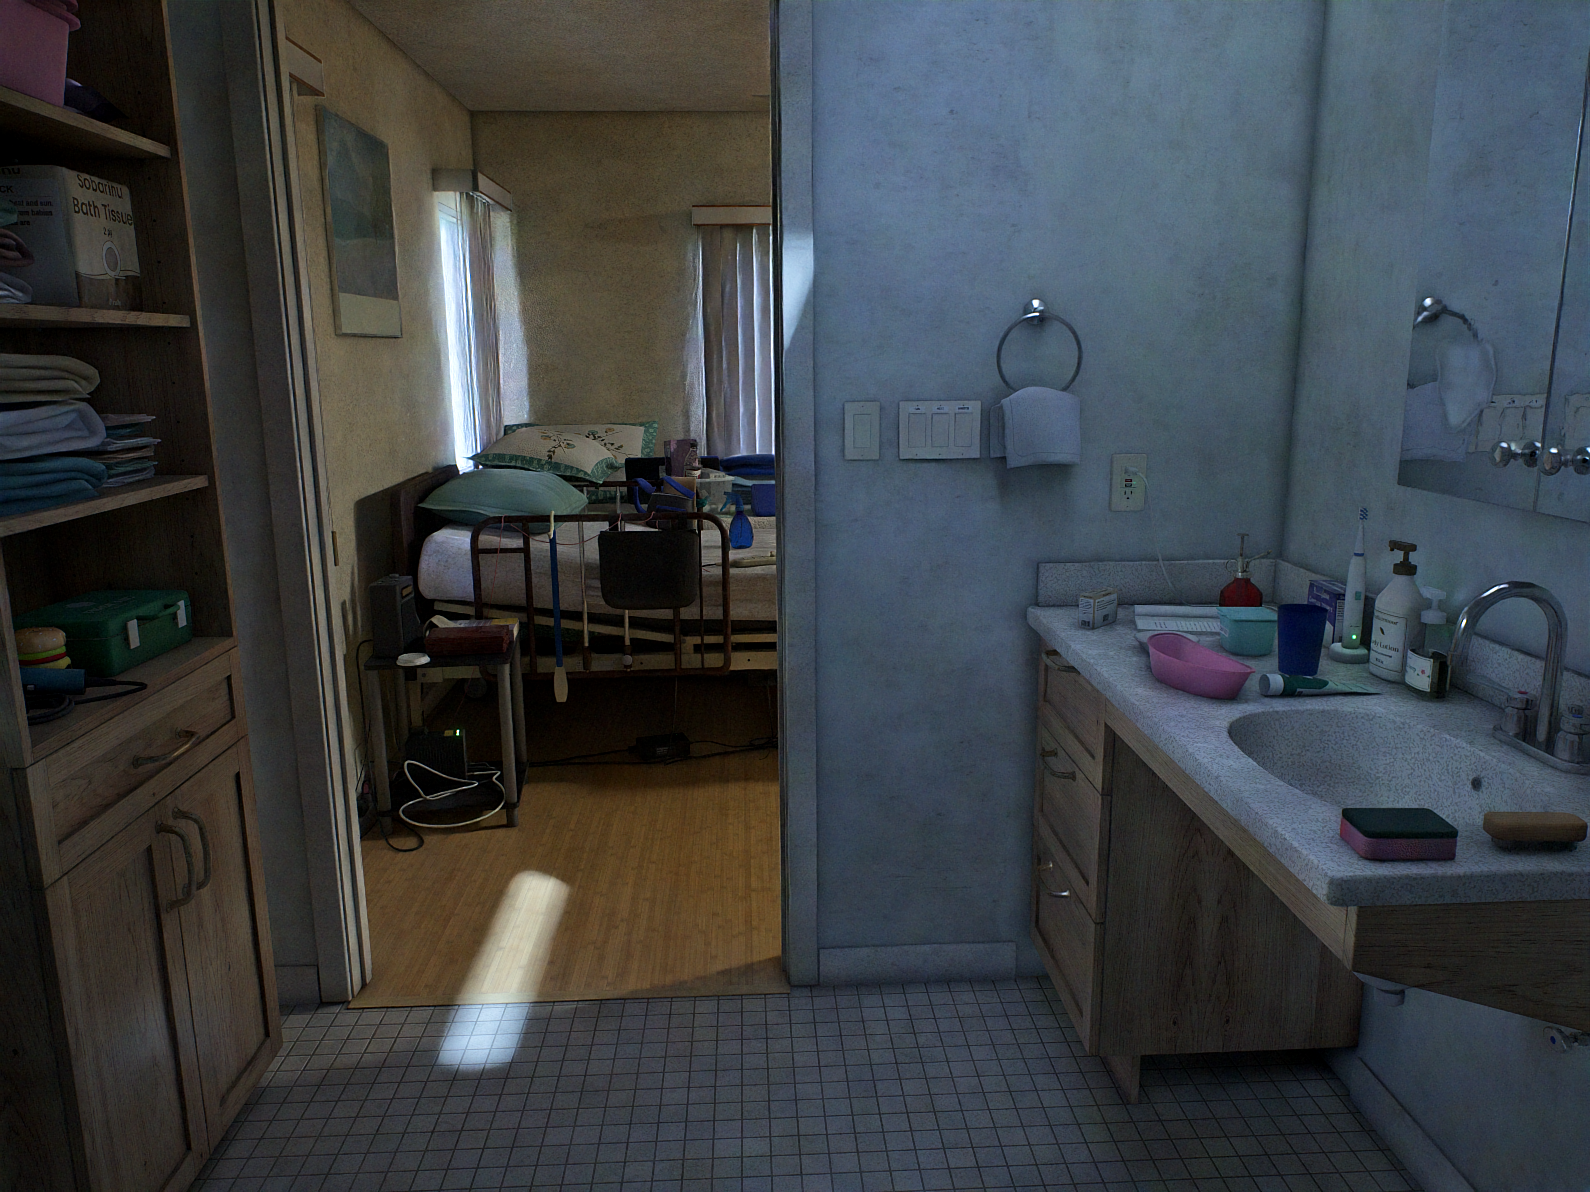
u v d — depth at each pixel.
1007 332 2.227
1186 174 2.230
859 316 2.254
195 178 2.141
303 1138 2.054
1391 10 1.958
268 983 2.128
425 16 3.809
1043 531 2.360
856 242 2.225
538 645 4.750
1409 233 1.918
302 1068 2.256
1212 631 2.128
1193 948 2.069
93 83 1.819
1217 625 2.162
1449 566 1.826
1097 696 2.012
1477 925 1.172
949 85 2.175
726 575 3.697
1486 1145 1.760
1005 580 2.378
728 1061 2.267
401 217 4.172
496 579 3.669
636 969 2.609
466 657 3.312
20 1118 1.522
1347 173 2.109
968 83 2.176
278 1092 2.183
